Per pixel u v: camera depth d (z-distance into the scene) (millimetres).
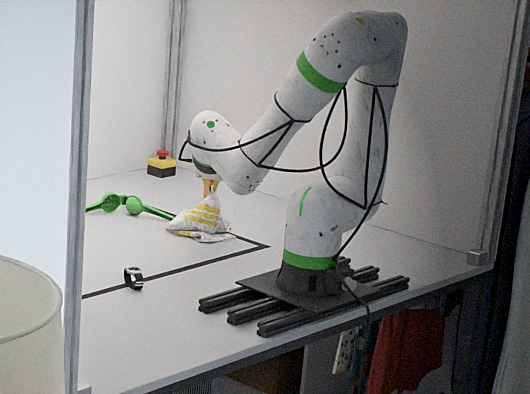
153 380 2608
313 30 3737
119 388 2565
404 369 4075
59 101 2272
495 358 3609
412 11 3472
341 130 3727
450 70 3416
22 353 1260
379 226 3687
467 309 3465
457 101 3417
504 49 3285
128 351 2748
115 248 3418
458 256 3455
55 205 2335
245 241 3517
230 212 3780
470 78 3375
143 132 4187
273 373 4521
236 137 3132
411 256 3441
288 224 3014
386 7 3532
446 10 3392
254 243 3501
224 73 4033
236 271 3274
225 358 2745
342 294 3030
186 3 4101
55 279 2375
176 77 4175
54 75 2269
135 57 4070
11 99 2376
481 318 3561
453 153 3456
